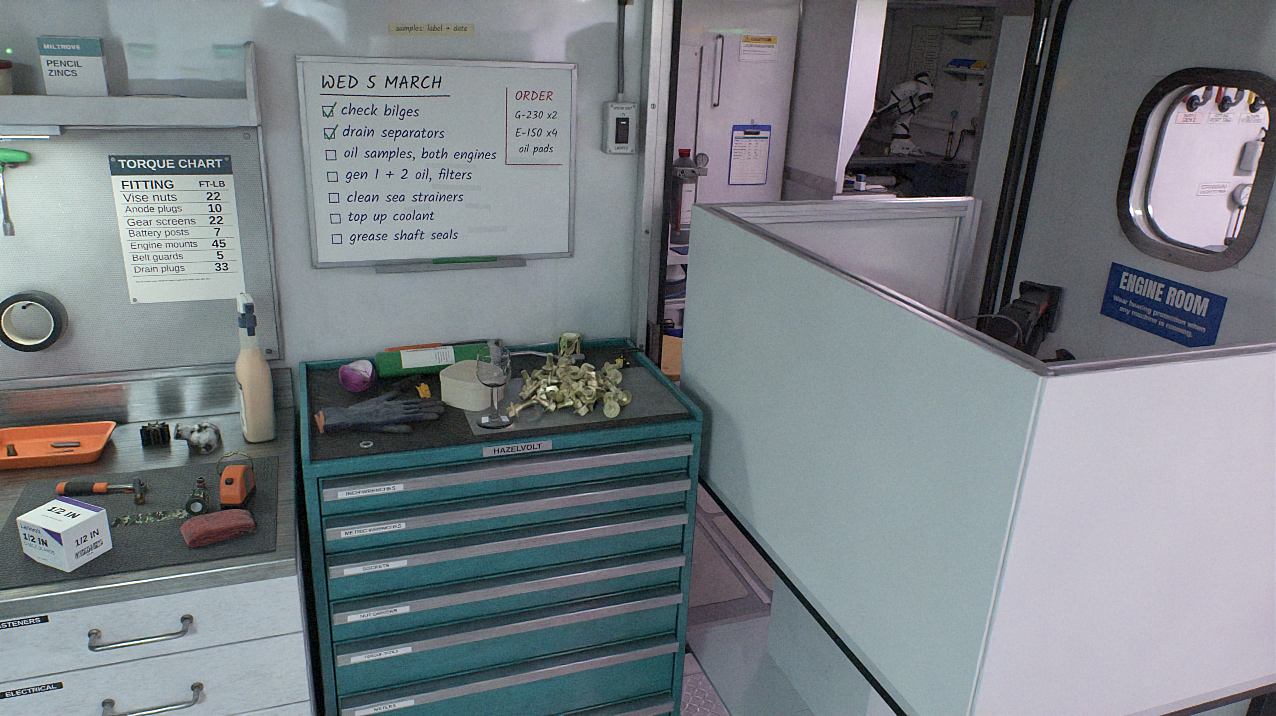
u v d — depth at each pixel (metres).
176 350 1.826
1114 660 1.273
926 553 1.265
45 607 1.313
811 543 1.569
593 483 1.756
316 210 1.836
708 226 1.873
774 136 4.845
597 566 1.801
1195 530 1.233
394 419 1.673
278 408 1.939
